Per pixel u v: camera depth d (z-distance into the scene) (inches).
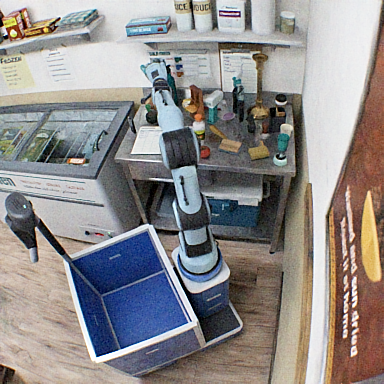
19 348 68.71
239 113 64.76
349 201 26.14
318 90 46.24
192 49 64.97
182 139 35.05
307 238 43.60
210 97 63.84
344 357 19.46
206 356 66.75
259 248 84.71
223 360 65.67
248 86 68.04
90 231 79.93
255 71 64.80
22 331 72.20
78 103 79.38
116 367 49.67
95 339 49.54
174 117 38.49
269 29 52.71
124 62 70.77
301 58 61.44
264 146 60.25
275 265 80.78
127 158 63.42
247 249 84.93
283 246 84.20
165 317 66.68
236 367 64.14
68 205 72.34
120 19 62.05
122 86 76.36
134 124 70.41
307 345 32.76
